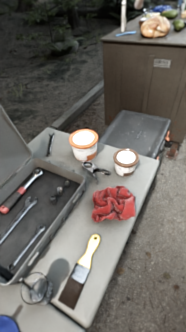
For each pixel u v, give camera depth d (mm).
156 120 1179
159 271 1117
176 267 1125
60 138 880
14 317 430
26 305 444
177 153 1776
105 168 726
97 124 2215
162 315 978
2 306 446
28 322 422
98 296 446
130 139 1071
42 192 633
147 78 1341
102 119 2284
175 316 971
